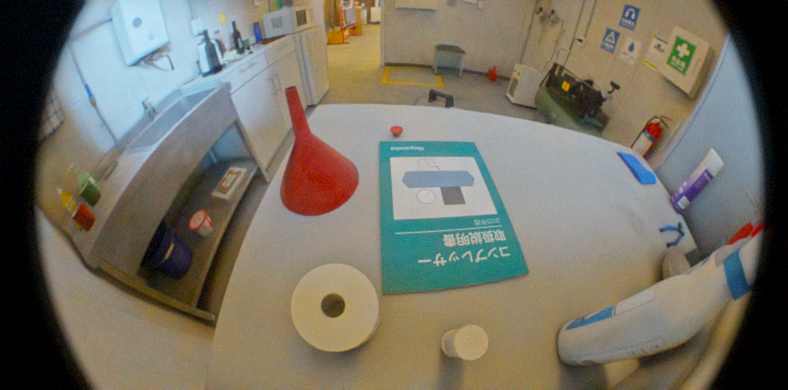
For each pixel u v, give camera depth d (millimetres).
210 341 407
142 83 523
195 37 806
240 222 1184
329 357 163
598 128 1517
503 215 276
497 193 302
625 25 831
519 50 2749
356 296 176
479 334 141
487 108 2318
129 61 362
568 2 1446
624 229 263
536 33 2297
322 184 263
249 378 131
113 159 422
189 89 843
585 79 1345
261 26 1498
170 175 563
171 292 631
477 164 342
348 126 411
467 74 3139
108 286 193
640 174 359
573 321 161
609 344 94
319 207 268
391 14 2524
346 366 159
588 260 230
